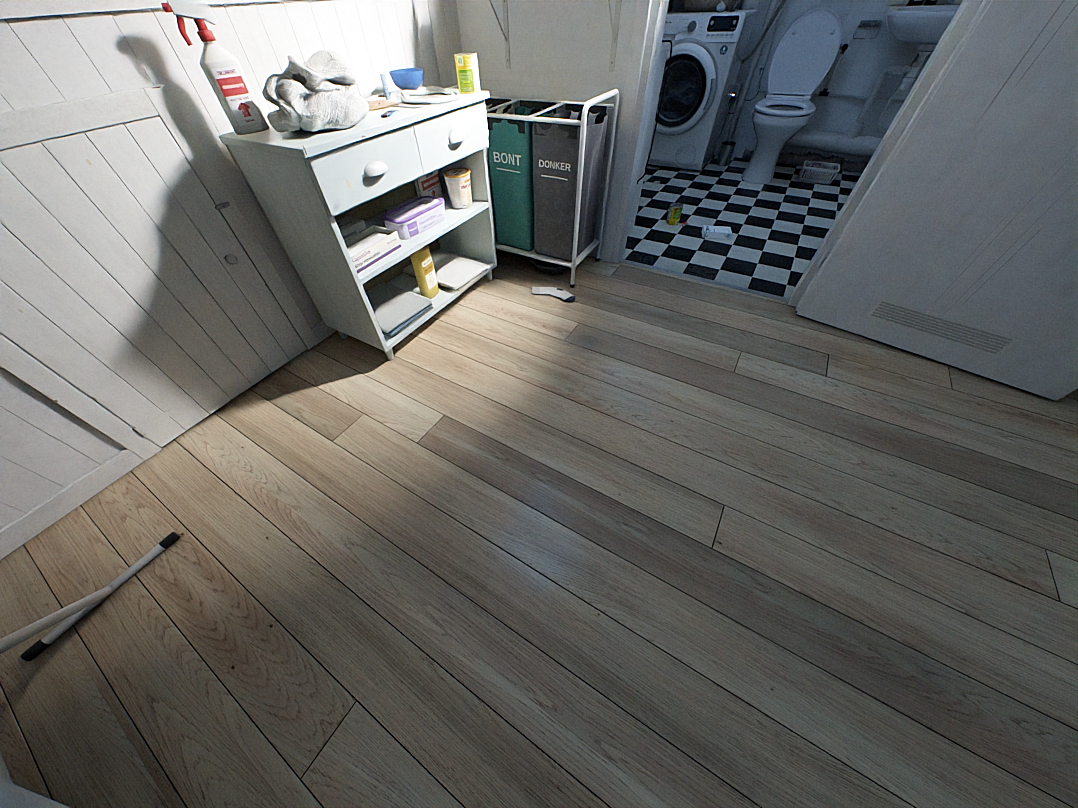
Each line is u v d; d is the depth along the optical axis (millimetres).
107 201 911
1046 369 1163
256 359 1375
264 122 1022
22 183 795
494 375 1395
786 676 758
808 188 2492
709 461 1107
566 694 755
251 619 872
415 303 1493
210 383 1273
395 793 669
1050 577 855
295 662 811
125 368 1065
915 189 1123
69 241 884
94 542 1016
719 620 830
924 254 1194
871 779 654
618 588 884
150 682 795
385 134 1047
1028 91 898
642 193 2545
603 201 1712
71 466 1054
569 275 1856
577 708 739
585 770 679
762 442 1143
